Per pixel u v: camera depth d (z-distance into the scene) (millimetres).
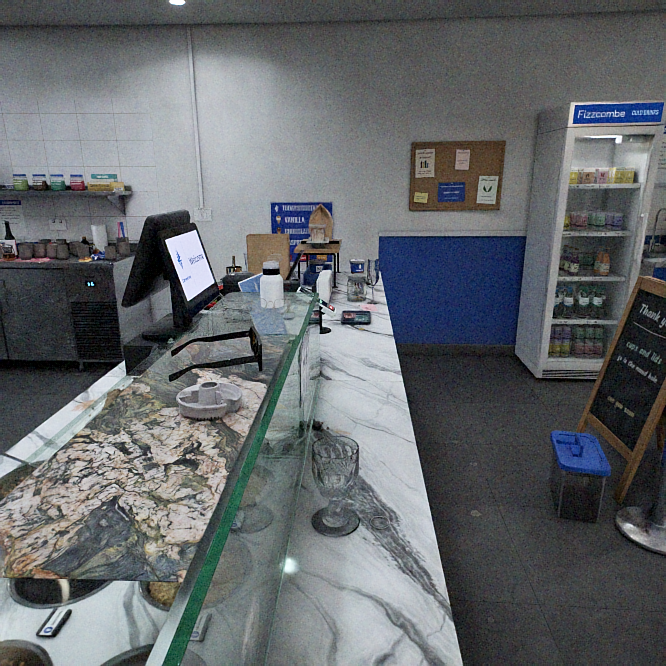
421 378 4108
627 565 2150
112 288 3996
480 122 4104
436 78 4037
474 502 2552
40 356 4188
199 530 487
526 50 3950
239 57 4080
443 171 4210
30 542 475
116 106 4235
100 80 4189
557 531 2348
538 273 4007
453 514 2463
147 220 1518
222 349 995
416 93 4074
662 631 1848
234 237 4470
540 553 2213
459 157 4170
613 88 3987
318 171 4278
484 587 2032
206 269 1841
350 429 1306
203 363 835
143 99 4208
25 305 4075
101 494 544
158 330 1720
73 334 4120
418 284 4487
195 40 4066
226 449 630
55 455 621
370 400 1474
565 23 3888
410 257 4427
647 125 3497
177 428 683
